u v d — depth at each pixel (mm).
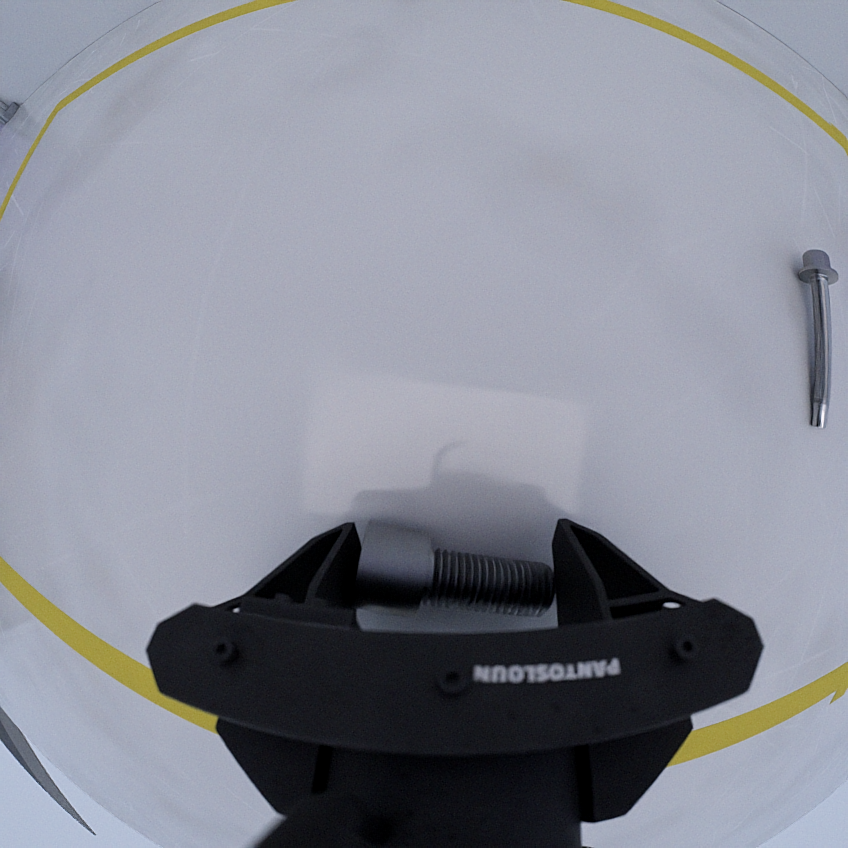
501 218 134
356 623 64
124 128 151
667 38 129
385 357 136
